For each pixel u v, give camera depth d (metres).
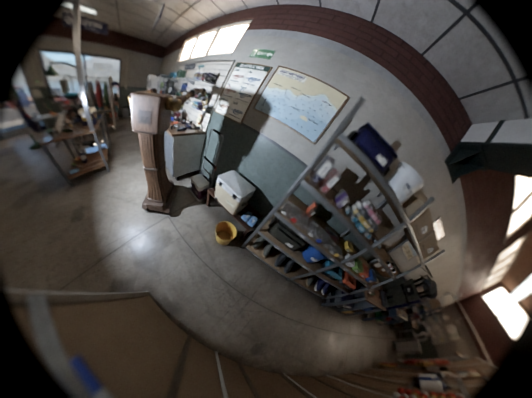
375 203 0.825
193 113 1.323
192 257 0.978
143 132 0.438
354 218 0.640
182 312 0.492
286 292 1.208
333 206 0.651
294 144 0.996
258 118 1.013
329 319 0.997
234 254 1.307
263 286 1.158
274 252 1.508
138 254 0.561
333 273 0.958
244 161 1.337
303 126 0.869
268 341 0.591
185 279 0.760
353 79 0.436
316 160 0.586
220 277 1.000
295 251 1.114
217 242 1.297
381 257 0.610
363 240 0.622
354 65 0.348
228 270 1.113
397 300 0.597
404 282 0.711
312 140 0.896
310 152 0.963
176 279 0.698
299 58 0.506
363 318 1.071
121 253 0.410
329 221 1.166
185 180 1.627
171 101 0.443
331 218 1.140
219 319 0.628
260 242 1.409
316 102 0.705
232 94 0.958
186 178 1.667
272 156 1.153
